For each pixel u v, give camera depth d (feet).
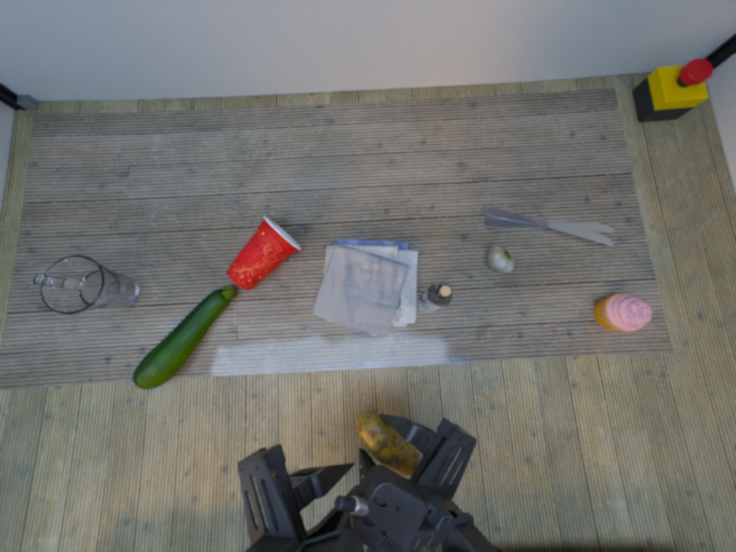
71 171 1.948
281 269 1.835
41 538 1.604
